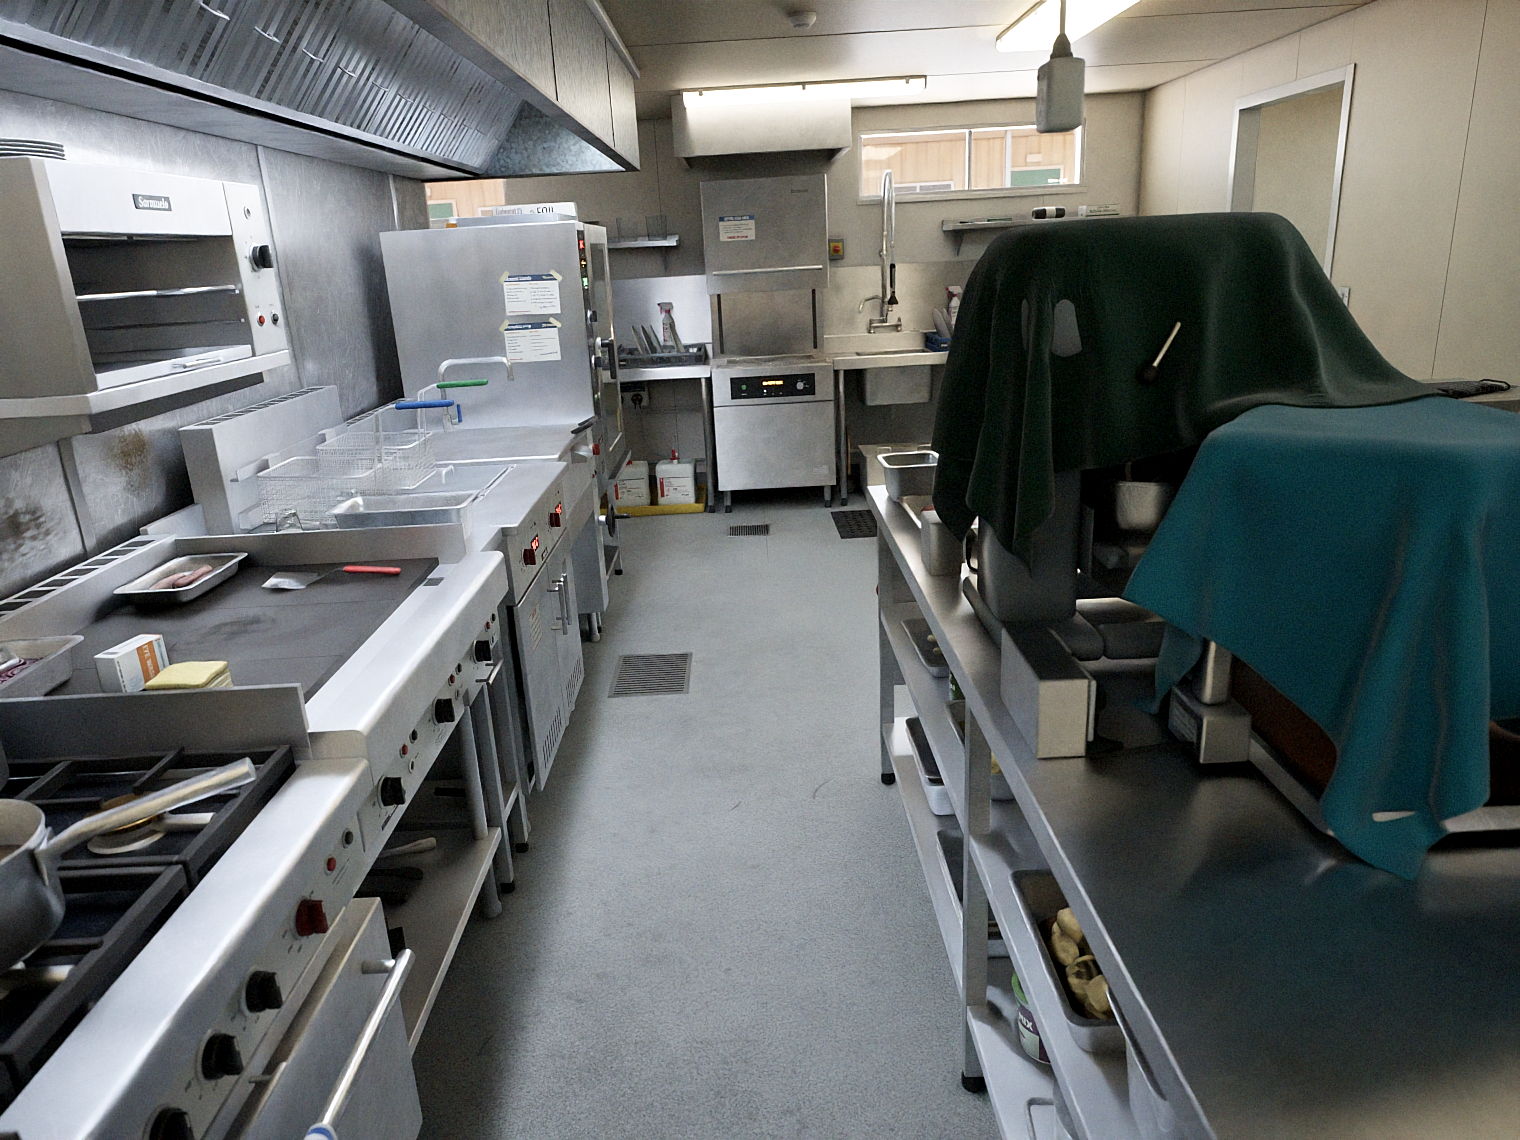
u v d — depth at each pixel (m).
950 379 1.567
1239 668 1.446
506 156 4.605
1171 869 1.063
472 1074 2.028
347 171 3.743
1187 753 1.294
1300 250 1.425
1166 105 5.882
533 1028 2.141
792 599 4.656
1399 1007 0.861
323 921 1.288
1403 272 3.855
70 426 1.544
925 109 6.199
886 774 3.019
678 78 4.804
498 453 3.428
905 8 3.617
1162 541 1.174
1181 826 1.138
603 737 3.421
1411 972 0.900
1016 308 1.465
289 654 1.761
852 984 2.216
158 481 2.447
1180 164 5.738
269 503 2.666
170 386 1.718
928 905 2.465
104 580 2.032
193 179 1.826
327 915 1.373
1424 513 1.002
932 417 6.767
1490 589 1.027
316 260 3.428
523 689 2.853
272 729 1.451
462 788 2.691
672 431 6.781
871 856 2.674
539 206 4.432
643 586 4.956
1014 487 1.549
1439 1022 0.843
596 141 3.346
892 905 2.472
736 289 5.852
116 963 1.066
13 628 1.777
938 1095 1.917
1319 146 6.279
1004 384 1.477
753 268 5.818
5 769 1.355
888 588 2.840
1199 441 1.401
